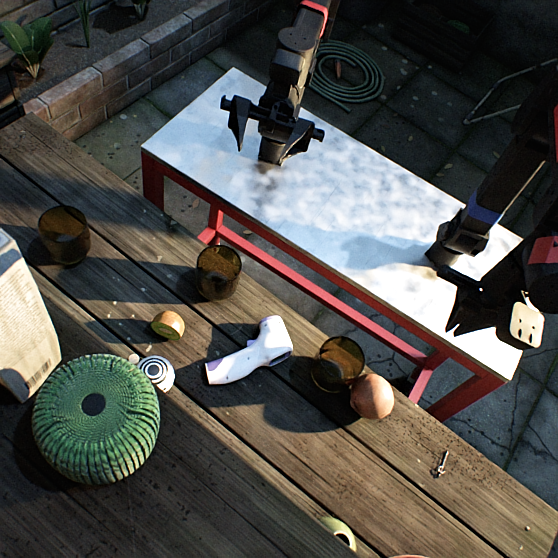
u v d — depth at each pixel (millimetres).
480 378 1064
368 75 2672
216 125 1192
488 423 1865
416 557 732
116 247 1005
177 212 2057
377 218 1146
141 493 373
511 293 685
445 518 868
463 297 712
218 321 965
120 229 1022
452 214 1191
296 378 939
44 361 377
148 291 969
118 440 317
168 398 408
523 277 674
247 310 987
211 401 892
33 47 1938
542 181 2527
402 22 2768
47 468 369
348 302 2001
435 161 2459
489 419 1873
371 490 868
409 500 872
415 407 954
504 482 916
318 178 1170
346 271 1064
